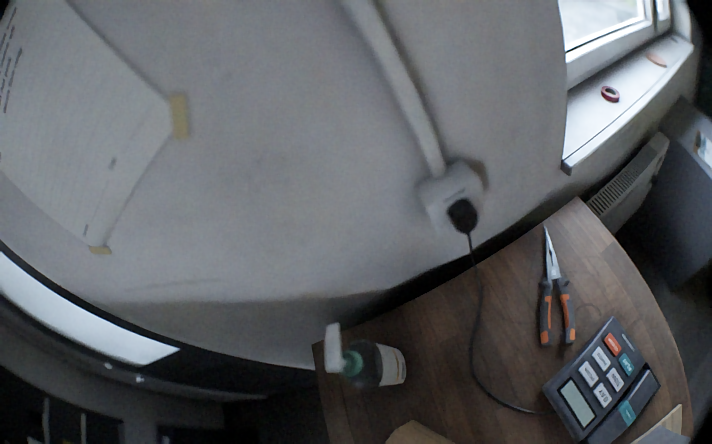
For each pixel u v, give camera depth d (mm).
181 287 373
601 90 326
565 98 254
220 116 203
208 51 156
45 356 513
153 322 445
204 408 1402
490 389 309
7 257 176
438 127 267
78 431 433
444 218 319
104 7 78
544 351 289
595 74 390
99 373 811
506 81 230
